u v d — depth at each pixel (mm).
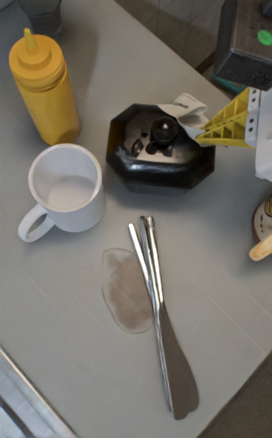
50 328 486
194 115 472
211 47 1456
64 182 533
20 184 539
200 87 587
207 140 428
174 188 479
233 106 414
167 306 496
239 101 406
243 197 539
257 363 479
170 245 518
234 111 402
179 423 459
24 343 481
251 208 534
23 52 401
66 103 467
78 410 461
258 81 288
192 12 1131
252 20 273
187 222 527
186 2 1061
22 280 502
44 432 452
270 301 500
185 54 1319
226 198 538
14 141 557
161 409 463
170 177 459
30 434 452
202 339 486
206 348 483
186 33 1205
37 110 461
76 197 527
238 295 501
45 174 480
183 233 523
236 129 396
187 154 457
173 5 1021
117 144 463
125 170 461
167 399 447
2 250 513
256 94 384
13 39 606
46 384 469
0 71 589
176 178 459
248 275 509
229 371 476
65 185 532
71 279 504
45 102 443
